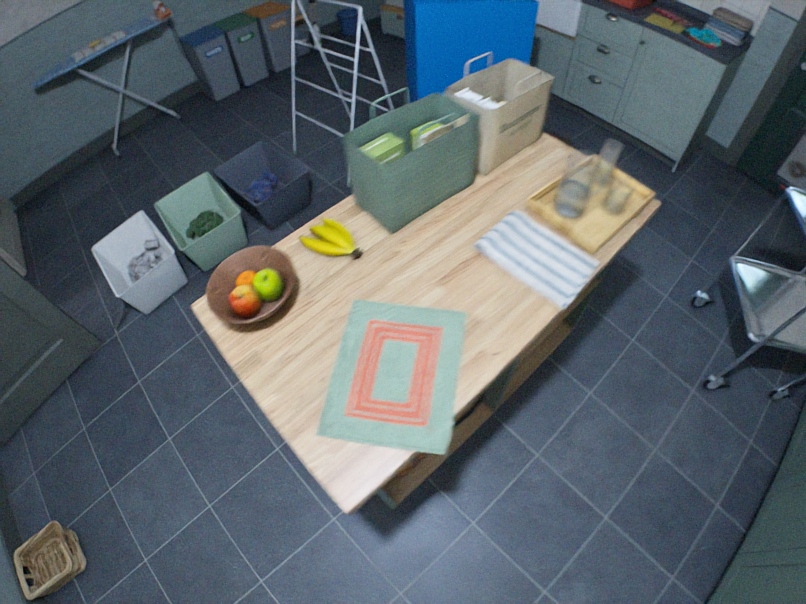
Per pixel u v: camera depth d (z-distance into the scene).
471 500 1.591
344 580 1.439
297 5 3.362
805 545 0.993
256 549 1.489
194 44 2.663
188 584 1.404
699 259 2.201
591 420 1.743
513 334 0.959
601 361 1.884
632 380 1.831
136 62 2.709
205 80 3.023
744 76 2.177
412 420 0.859
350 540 1.516
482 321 0.977
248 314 0.957
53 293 2.162
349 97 3.076
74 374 1.875
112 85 2.506
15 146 2.360
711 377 1.706
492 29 1.916
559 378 1.846
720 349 1.901
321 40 3.624
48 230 2.471
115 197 2.592
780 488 1.365
